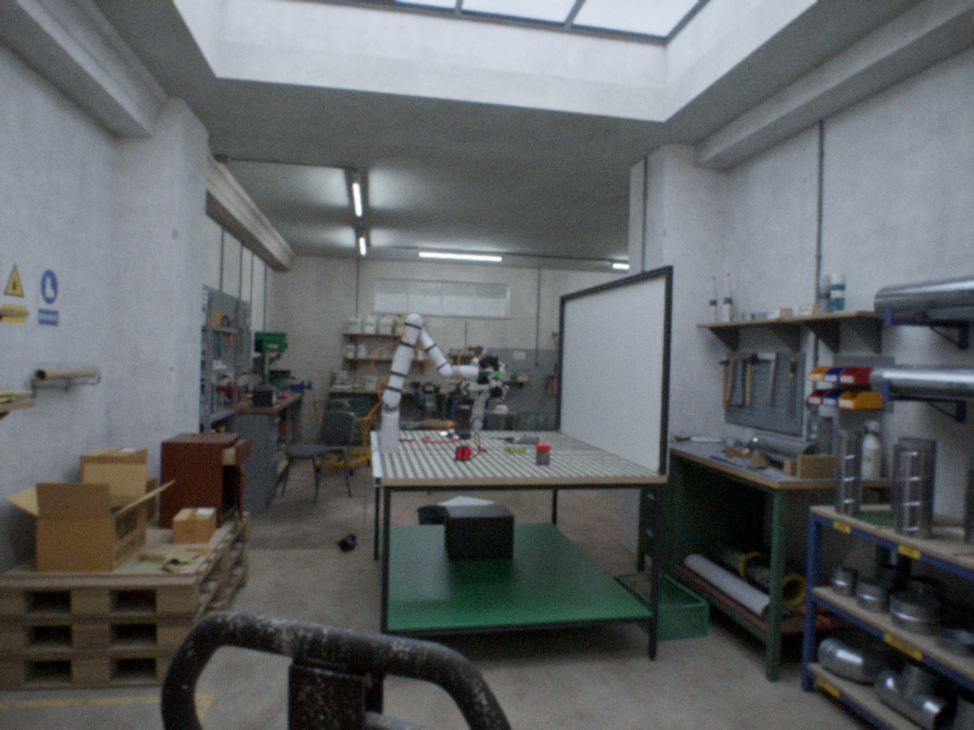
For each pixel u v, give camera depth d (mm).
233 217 5837
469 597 3042
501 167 4890
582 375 4064
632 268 4727
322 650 500
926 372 2288
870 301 3003
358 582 3808
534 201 5930
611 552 4562
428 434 4131
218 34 3357
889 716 2230
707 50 3323
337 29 3475
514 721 2389
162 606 2528
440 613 2840
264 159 4842
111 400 3624
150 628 2747
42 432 2911
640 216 4606
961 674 1930
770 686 2691
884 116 2934
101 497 2564
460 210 6394
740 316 3772
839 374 2955
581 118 3832
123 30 2873
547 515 5592
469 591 3120
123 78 3131
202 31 3057
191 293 4008
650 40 3777
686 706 2522
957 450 2515
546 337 10482
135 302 3640
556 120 3878
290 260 9538
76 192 3171
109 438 3624
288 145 4496
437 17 3573
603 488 2848
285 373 8577
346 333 9640
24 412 2751
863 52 2743
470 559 3600
